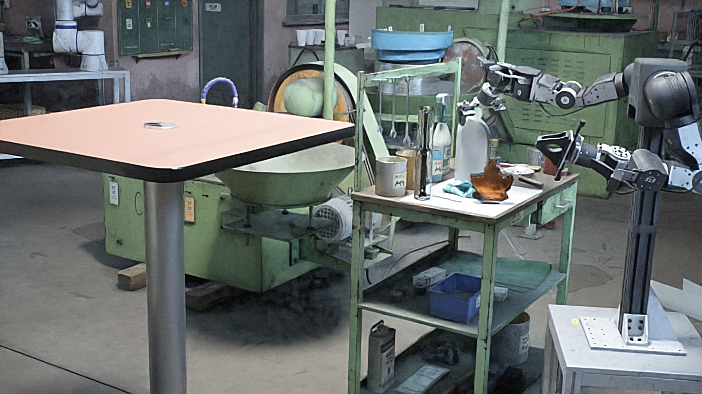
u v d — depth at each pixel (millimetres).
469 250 4805
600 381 2282
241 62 8862
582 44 5923
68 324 3665
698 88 8880
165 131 2215
